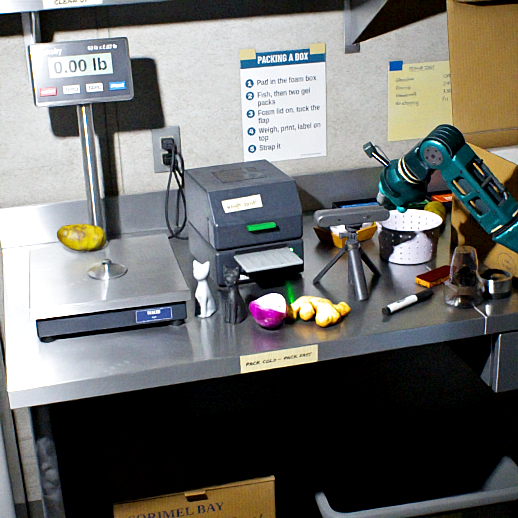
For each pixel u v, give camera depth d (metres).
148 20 2.238
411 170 1.712
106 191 2.357
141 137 2.332
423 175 1.701
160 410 2.609
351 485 2.474
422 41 2.427
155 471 2.122
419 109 2.487
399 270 2.087
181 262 2.185
